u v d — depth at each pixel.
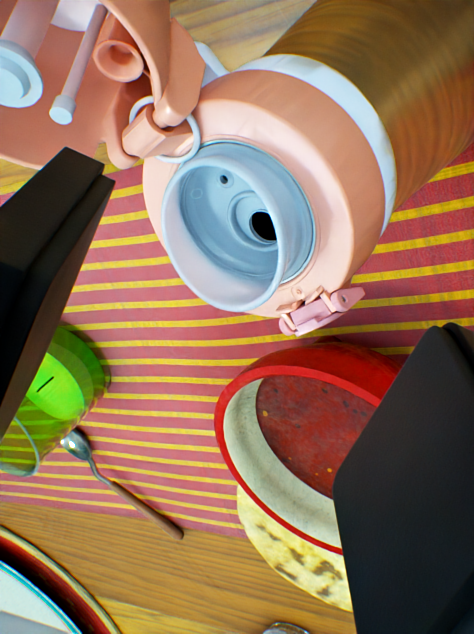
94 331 0.511
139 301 0.468
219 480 0.534
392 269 0.358
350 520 0.099
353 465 0.105
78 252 0.078
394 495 0.090
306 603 0.571
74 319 0.515
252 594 0.605
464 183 0.315
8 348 0.060
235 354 0.451
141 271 0.451
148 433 0.548
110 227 0.444
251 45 0.333
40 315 0.063
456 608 0.071
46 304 0.065
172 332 0.469
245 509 0.534
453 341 0.095
